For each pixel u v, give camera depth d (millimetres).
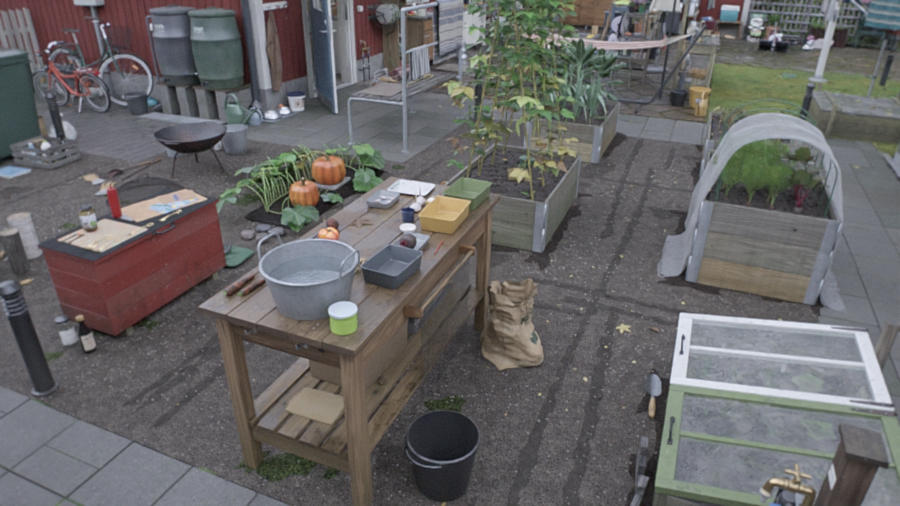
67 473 2511
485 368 3209
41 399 2921
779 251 3751
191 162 6097
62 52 8558
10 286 2699
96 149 6437
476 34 12766
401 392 2621
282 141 6764
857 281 4098
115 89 8713
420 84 6956
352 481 2332
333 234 2637
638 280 4077
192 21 6979
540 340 3439
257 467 2573
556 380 3128
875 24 7879
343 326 2026
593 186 5647
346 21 9155
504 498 2456
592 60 6407
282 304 2103
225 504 2396
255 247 4427
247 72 7694
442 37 6713
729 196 4012
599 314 3692
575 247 4511
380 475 2547
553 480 2543
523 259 4325
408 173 5882
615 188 5617
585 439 2755
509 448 2703
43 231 4620
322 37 7735
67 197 5225
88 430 2737
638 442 2740
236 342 2292
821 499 1580
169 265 3575
